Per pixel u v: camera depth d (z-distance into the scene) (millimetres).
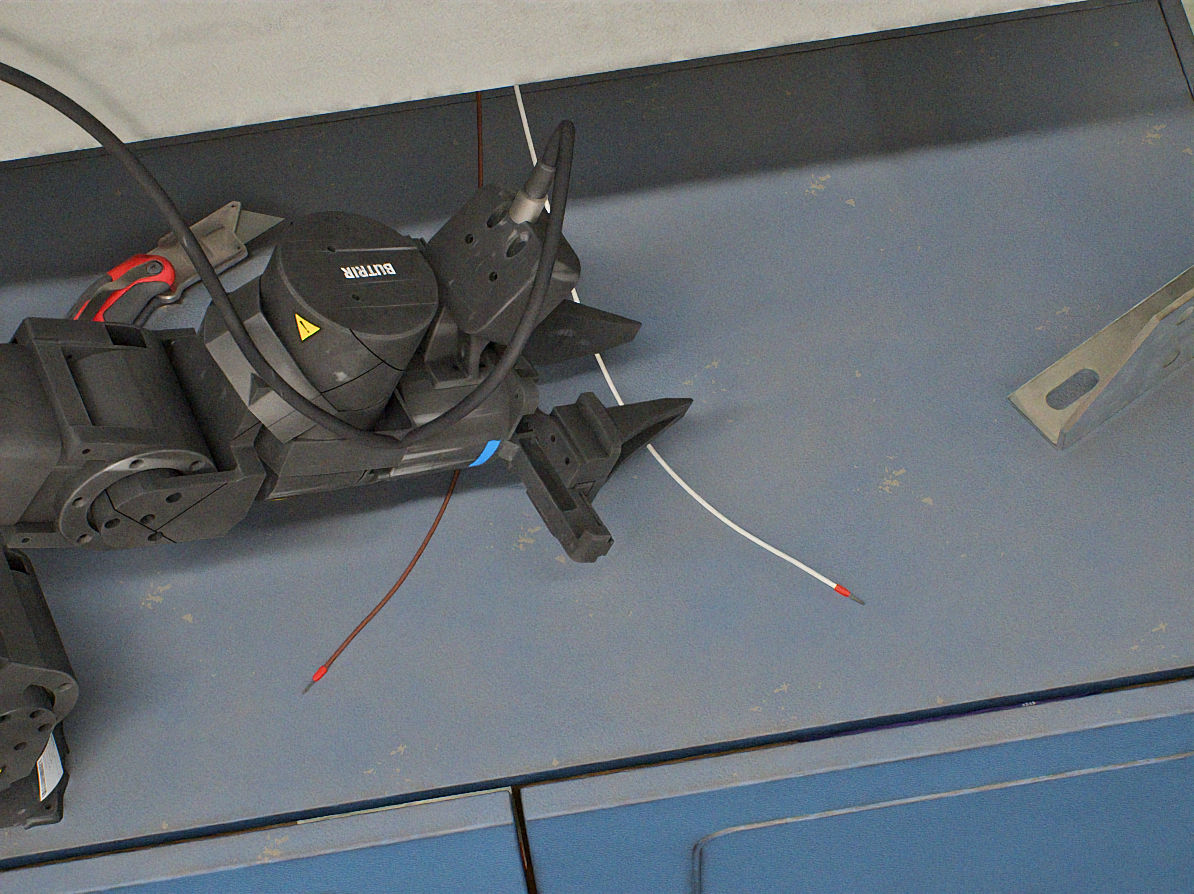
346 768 1055
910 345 1152
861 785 1071
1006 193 1194
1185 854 1223
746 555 1100
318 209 1204
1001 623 1078
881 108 1222
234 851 1041
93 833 1044
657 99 1230
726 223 1191
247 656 1083
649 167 1209
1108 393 1098
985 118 1217
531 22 791
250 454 888
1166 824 1180
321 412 862
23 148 805
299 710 1069
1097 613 1079
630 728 1059
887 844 1141
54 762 1033
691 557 1100
